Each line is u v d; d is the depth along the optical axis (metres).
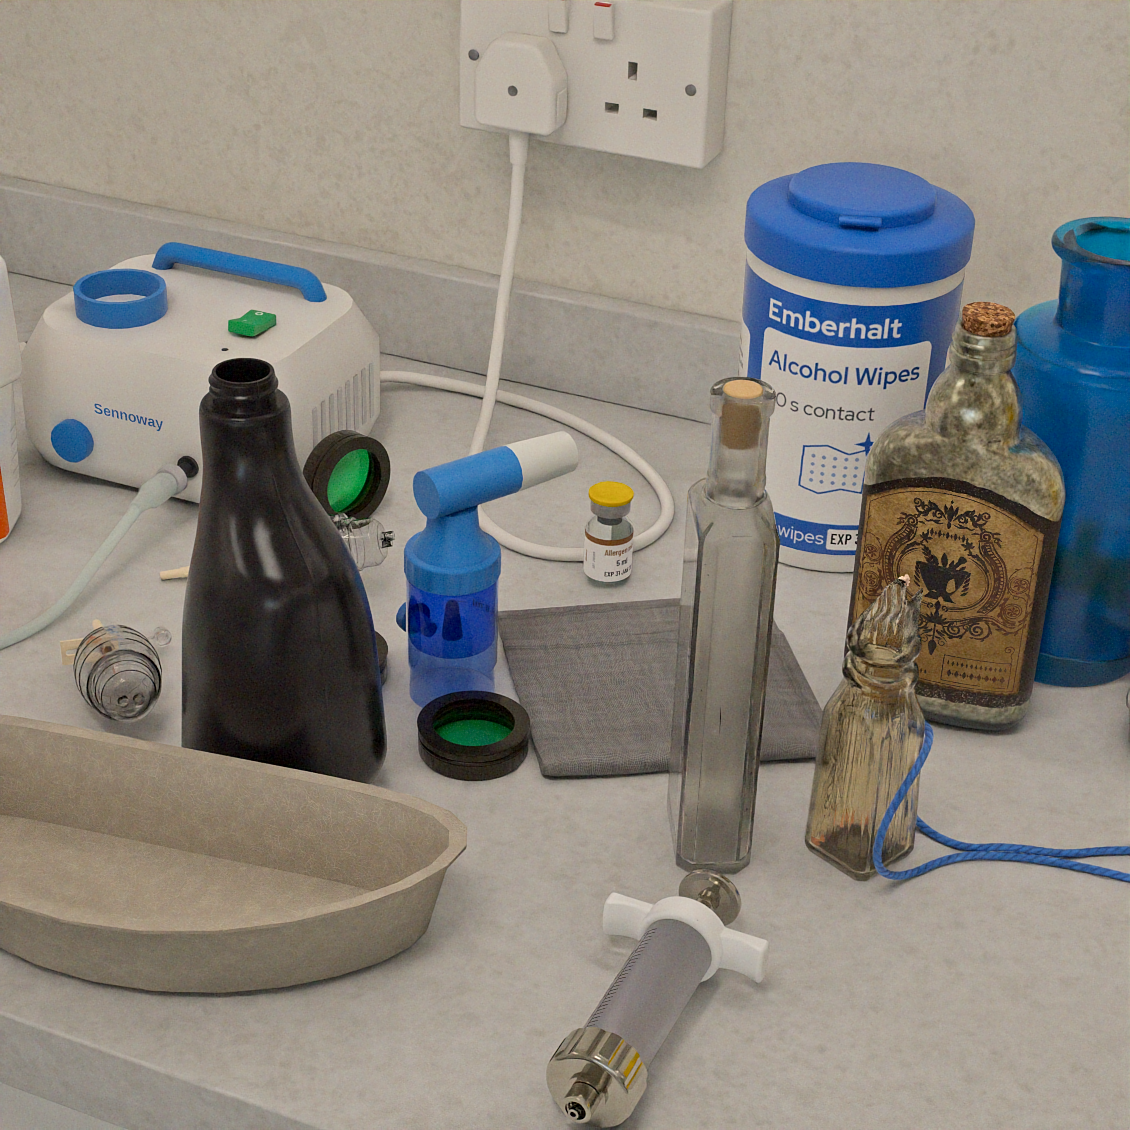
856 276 1.007
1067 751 0.964
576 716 0.968
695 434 1.225
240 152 1.305
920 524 0.927
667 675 1.000
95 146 1.347
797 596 1.073
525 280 1.259
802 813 0.918
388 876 0.852
